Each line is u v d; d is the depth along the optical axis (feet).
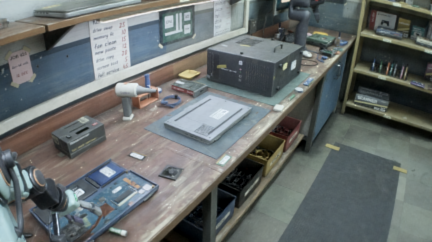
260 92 5.037
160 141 3.782
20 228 0.691
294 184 6.773
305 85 5.485
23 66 3.201
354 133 8.771
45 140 3.685
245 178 5.988
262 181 6.122
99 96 4.274
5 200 0.677
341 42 8.278
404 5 7.339
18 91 3.245
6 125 3.145
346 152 7.871
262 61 4.777
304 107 7.497
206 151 3.604
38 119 3.594
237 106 4.480
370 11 9.116
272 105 4.717
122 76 4.540
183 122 4.036
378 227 5.519
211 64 5.368
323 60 6.913
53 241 1.486
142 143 3.733
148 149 3.623
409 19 8.450
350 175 7.012
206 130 3.869
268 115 4.437
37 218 2.462
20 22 2.838
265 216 5.919
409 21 8.247
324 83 7.055
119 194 2.856
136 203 2.746
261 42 5.775
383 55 9.460
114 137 3.836
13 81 3.142
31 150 3.507
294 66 5.539
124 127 4.061
